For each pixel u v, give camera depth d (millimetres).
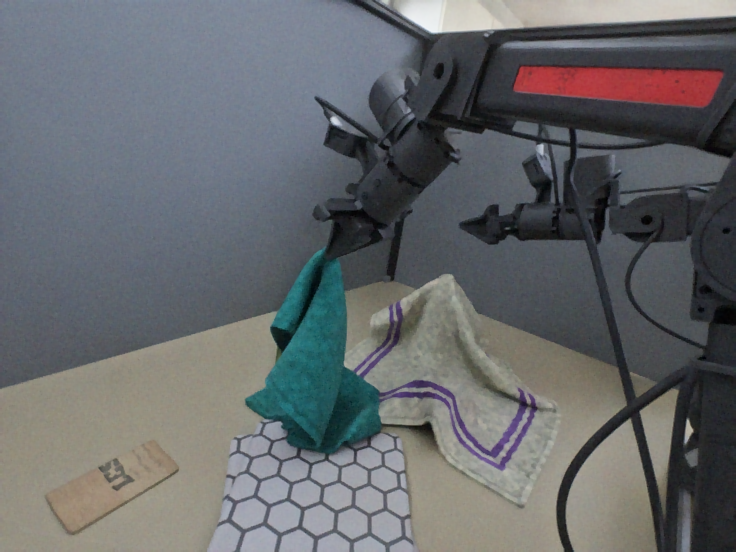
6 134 485
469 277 1098
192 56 617
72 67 512
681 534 470
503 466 552
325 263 500
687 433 699
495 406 685
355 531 416
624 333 886
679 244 797
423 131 368
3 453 465
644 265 840
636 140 811
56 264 566
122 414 549
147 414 556
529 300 1005
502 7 3166
